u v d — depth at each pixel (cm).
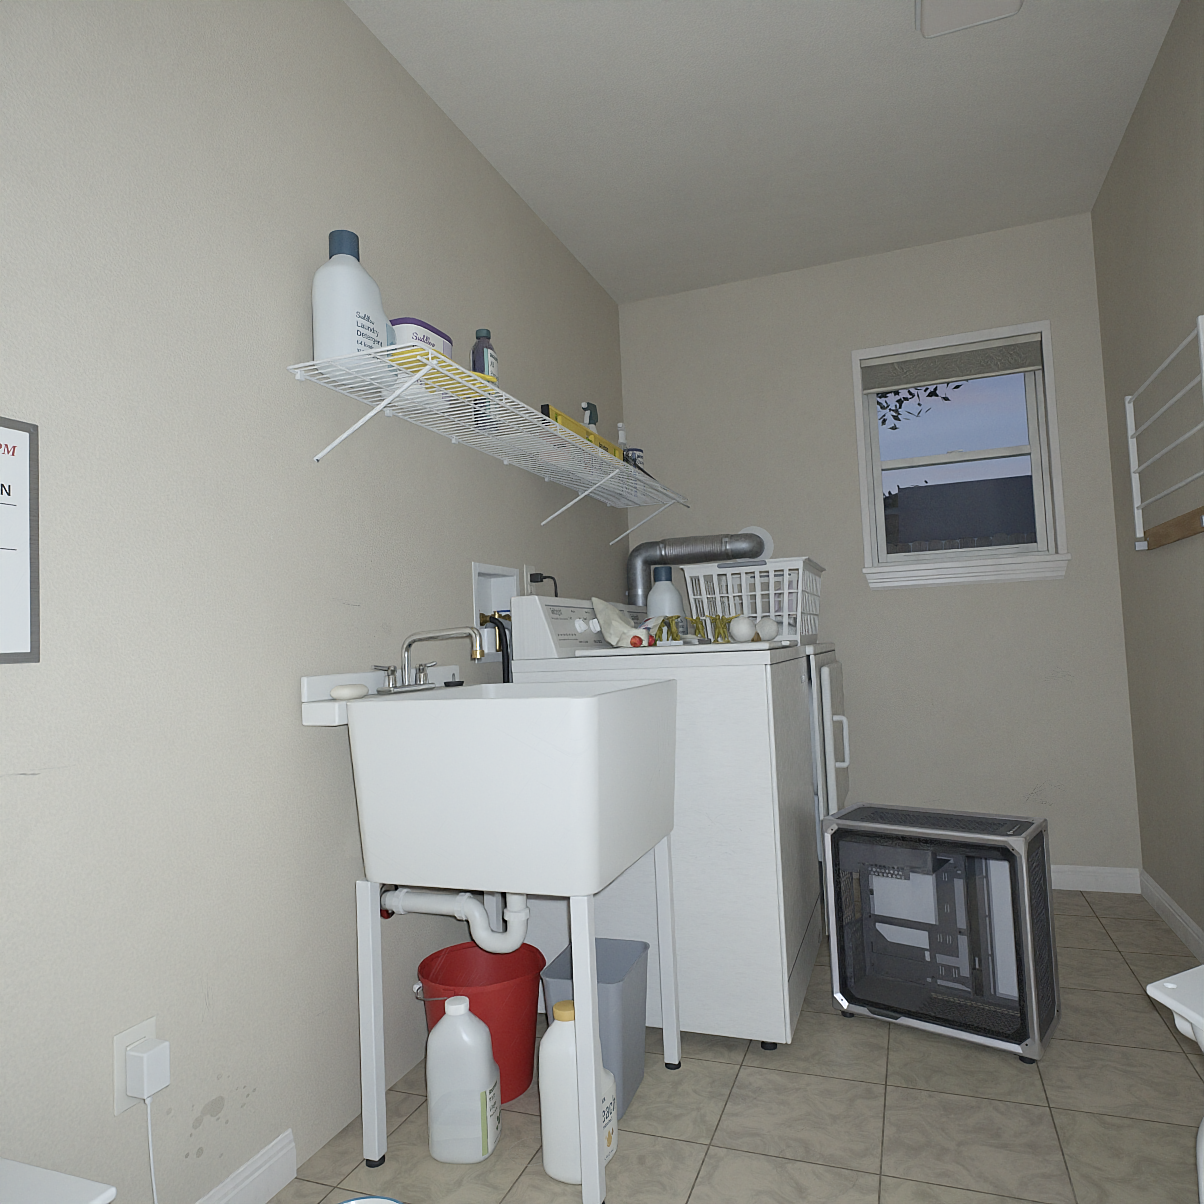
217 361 147.1
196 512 140.7
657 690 173.9
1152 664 259.8
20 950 109.2
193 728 137.4
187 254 142.2
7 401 112.0
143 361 132.6
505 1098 171.7
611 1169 148.9
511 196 267.0
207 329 145.4
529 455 267.9
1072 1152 148.0
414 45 203.5
